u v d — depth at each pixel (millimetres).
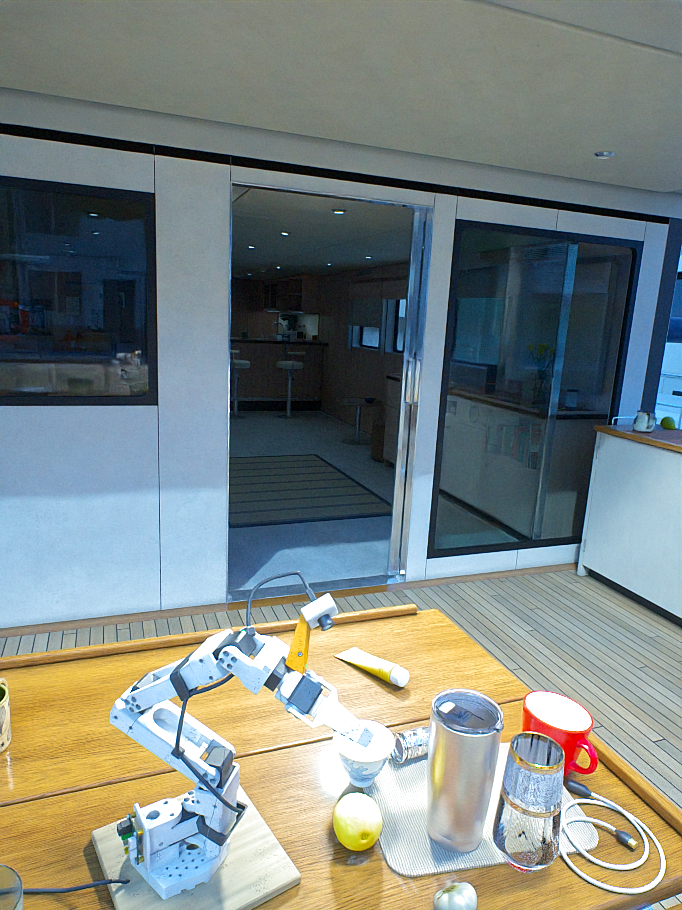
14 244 6375
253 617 2812
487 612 2980
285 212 3493
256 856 726
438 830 758
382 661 1127
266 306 10888
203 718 989
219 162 2506
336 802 829
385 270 6528
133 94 2179
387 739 870
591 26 1546
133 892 674
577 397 4068
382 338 6834
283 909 676
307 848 755
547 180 3048
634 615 3028
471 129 2375
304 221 3792
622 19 1503
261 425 7626
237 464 5595
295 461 5824
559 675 2471
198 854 708
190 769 663
